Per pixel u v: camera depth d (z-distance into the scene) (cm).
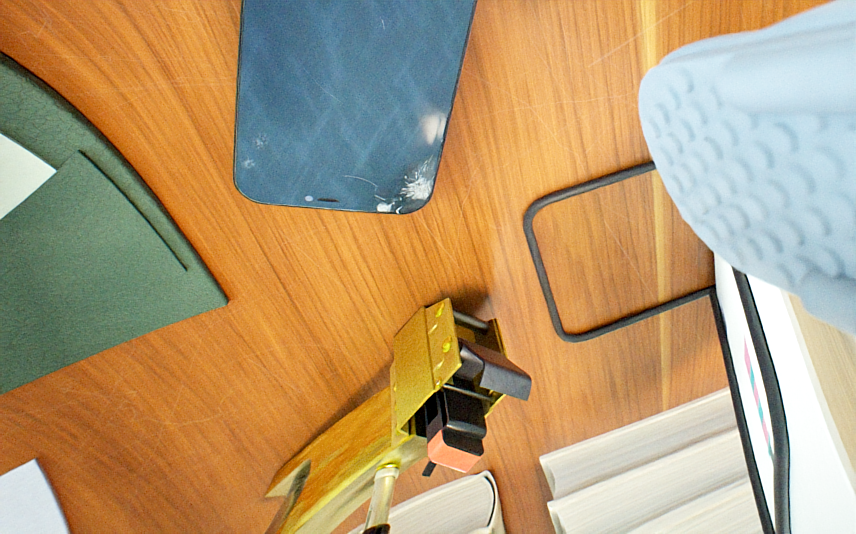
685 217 7.0
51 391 20.5
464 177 21.6
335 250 21.4
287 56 16.7
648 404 33.1
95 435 21.9
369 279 22.5
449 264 23.4
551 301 25.7
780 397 14.2
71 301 18.8
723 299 26.2
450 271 23.6
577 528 29.0
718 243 6.6
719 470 30.6
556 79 20.9
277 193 18.5
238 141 17.3
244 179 17.9
